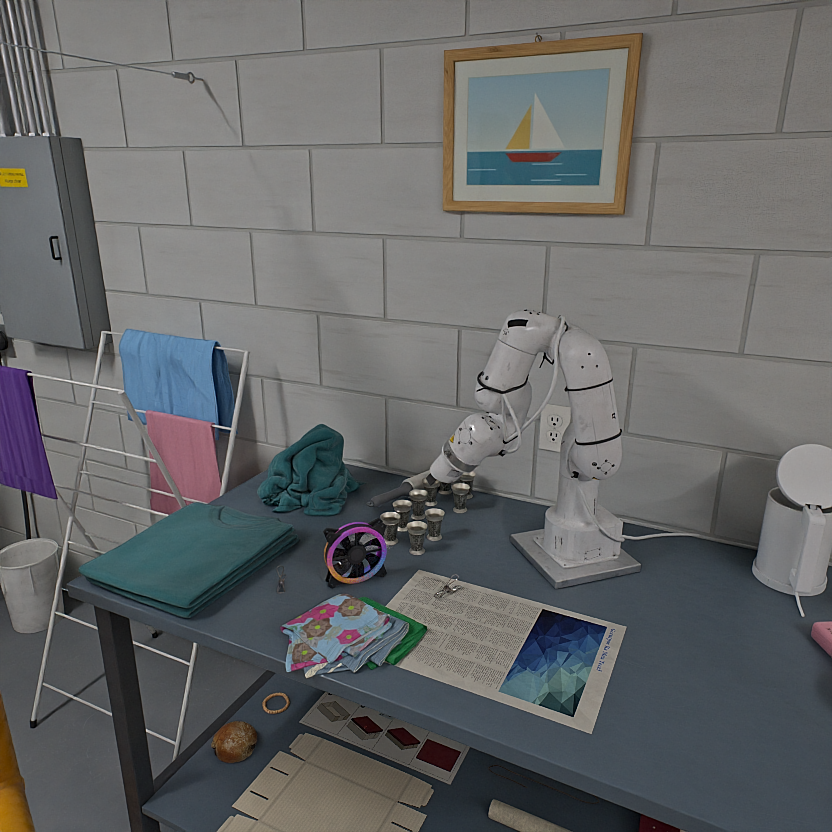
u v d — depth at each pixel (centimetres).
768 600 129.3
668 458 149.9
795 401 135.5
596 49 131.6
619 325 146.2
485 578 135.6
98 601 130.9
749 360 137.0
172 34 174.8
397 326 170.5
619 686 107.3
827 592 132.0
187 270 195.7
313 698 182.4
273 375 193.0
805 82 120.3
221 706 212.6
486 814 149.8
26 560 255.0
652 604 127.8
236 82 170.6
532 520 158.6
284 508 161.4
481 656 113.6
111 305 213.7
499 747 96.9
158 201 192.9
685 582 134.8
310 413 191.1
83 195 201.7
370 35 152.0
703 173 131.0
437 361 168.3
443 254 159.3
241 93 170.8
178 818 149.1
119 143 193.0
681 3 124.9
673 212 135.2
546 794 154.7
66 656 235.0
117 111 189.9
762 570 134.9
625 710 102.5
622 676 109.4
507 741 96.8
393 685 107.2
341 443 170.9
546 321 124.2
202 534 144.7
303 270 178.1
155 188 192.0
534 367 157.5
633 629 120.7
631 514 157.5
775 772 92.4
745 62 123.2
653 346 144.7
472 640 117.5
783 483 126.8
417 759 163.5
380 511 162.7
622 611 125.6
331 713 177.2
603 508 144.2
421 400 173.7
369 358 176.9
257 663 115.4
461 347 164.4
